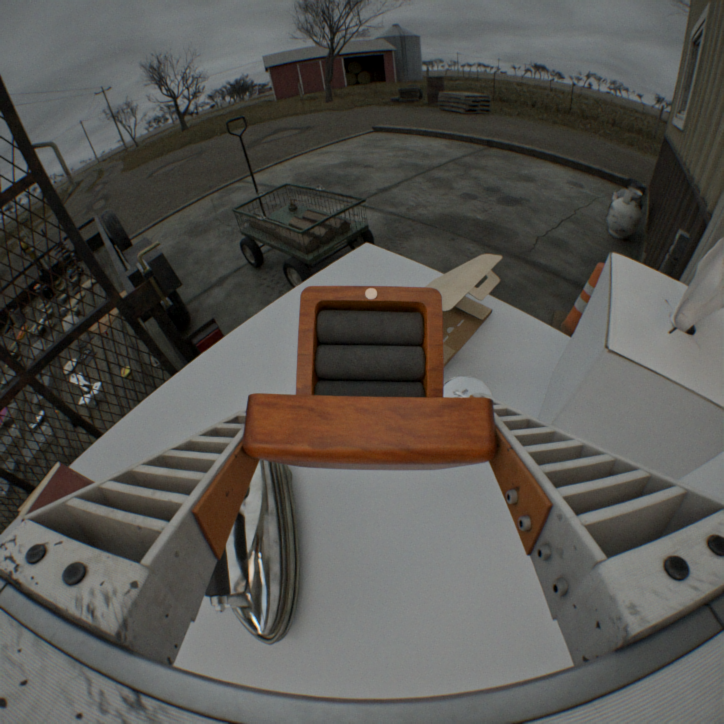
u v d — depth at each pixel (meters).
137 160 12.081
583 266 1.866
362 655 0.276
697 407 0.179
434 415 0.069
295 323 0.661
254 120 10.683
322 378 0.139
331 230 1.732
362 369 0.133
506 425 0.076
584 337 0.325
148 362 1.105
